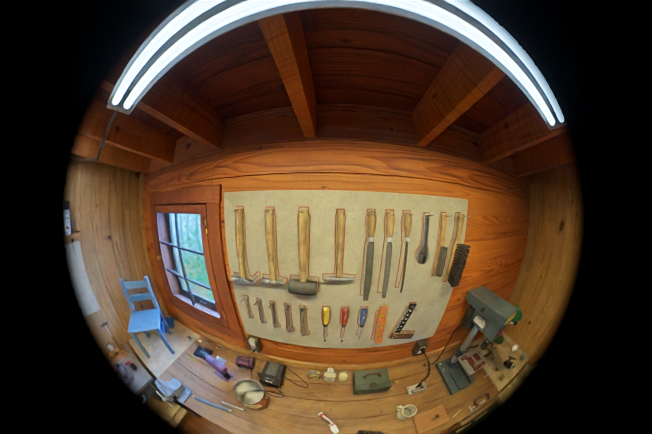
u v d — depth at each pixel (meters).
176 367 0.305
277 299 0.585
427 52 0.193
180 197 0.606
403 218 0.517
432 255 0.518
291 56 0.188
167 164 0.624
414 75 0.304
